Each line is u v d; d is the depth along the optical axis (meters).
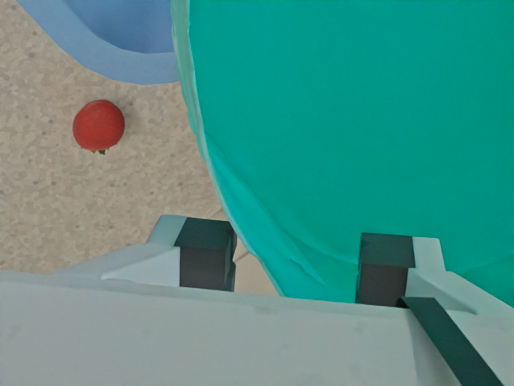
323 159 0.269
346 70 0.264
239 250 0.443
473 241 0.287
